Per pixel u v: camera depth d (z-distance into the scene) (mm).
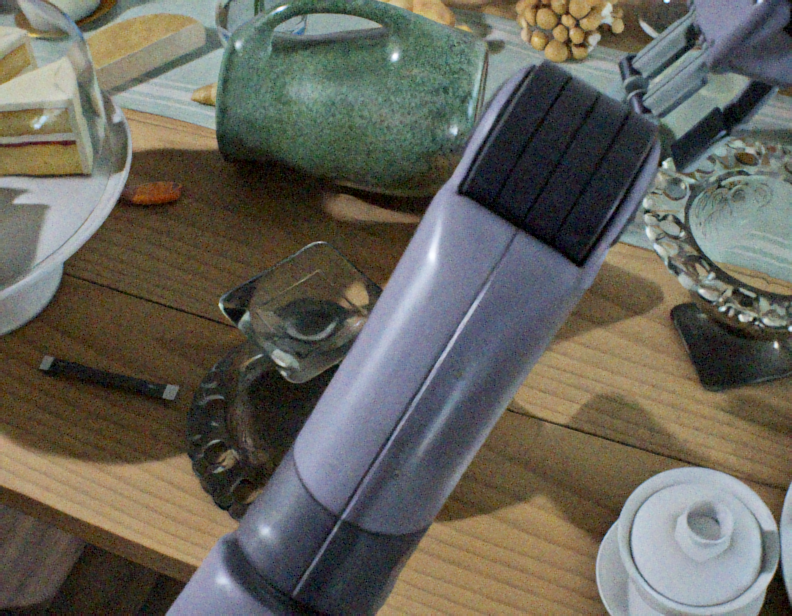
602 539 678
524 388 759
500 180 406
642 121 409
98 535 696
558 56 1001
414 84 778
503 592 654
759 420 737
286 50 821
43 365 767
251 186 898
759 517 612
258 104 817
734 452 720
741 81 847
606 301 812
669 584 582
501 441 729
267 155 852
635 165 395
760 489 699
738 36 495
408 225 866
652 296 816
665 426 736
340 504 424
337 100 796
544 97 399
